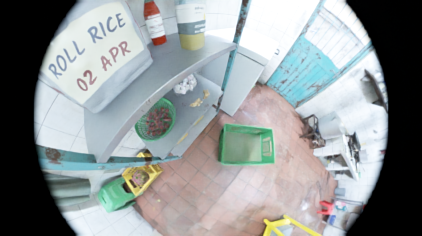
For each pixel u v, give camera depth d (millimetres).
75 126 148
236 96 777
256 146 1010
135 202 573
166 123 507
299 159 941
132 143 637
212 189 787
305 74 830
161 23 210
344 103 458
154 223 505
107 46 77
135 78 185
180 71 202
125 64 137
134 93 168
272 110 1269
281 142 1051
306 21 326
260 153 980
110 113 140
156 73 198
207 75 803
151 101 176
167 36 343
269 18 588
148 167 734
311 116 1012
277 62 1010
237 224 587
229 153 968
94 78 86
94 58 66
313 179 769
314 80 765
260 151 984
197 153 946
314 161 910
